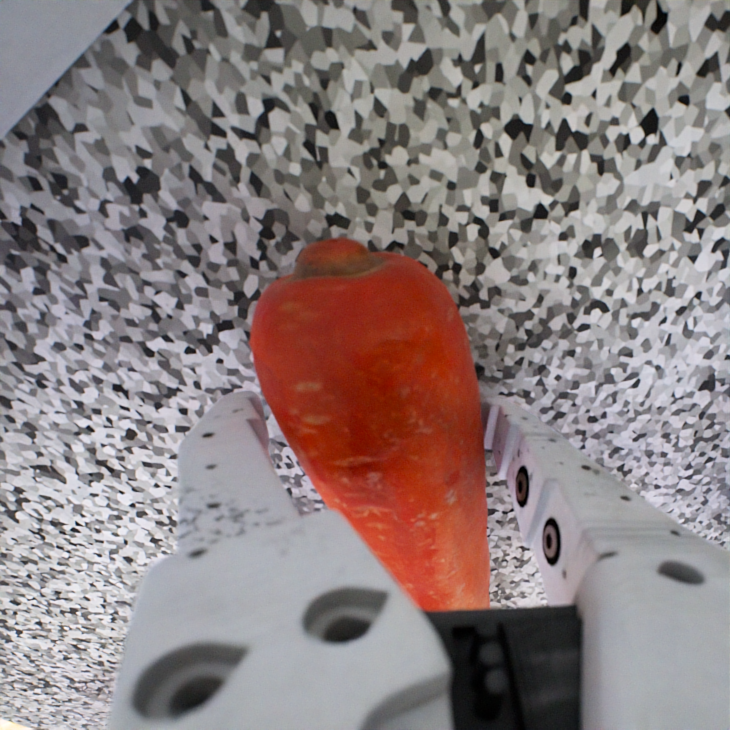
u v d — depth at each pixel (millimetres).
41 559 139
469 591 111
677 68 72
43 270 86
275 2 65
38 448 113
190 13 65
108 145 75
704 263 93
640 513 67
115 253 85
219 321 95
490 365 105
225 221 83
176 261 87
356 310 61
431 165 79
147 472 119
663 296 97
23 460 115
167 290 90
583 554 62
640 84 73
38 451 113
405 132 76
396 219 84
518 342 102
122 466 118
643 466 128
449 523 87
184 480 62
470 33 68
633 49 71
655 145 79
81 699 198
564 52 70
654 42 70
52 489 121
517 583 162
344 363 62
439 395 70
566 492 70
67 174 77
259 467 65
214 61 69
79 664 179
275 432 114
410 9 66
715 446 125
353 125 75
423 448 73
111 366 100
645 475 131
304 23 67
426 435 72
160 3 65
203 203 81
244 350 99
